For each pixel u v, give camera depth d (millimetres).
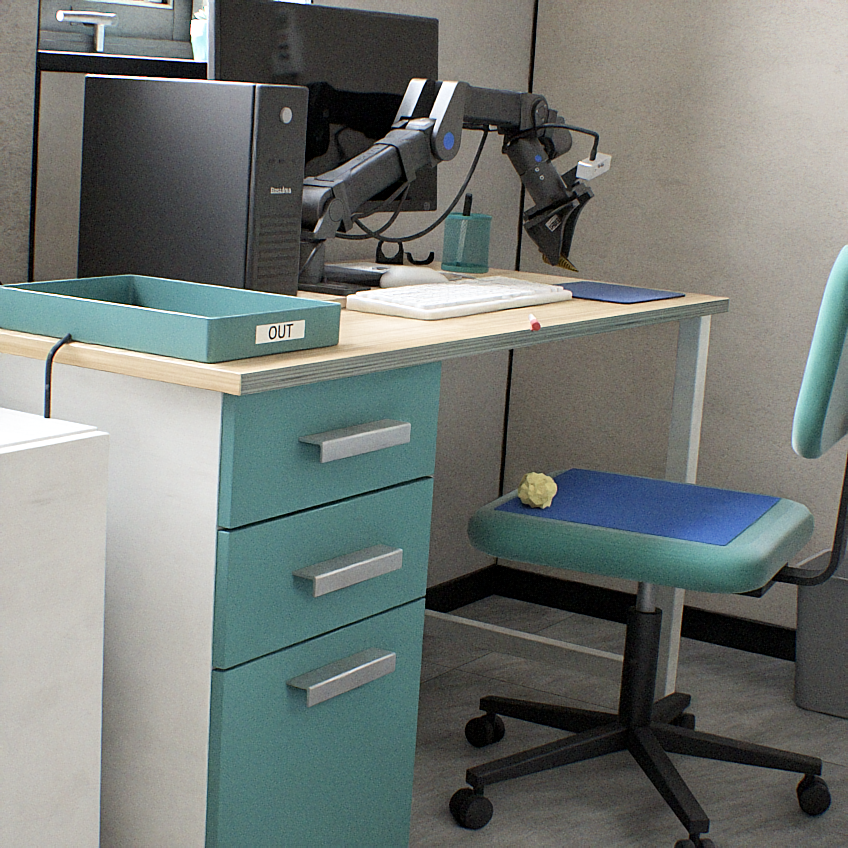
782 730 3077
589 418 3659
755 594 2525
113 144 2388
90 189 2420
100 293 2238
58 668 1930
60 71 2511
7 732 1876
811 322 3378
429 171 2963
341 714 2188
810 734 3064
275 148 2290
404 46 2877
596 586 3690
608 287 2956
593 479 2814
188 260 2343
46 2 2757
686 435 2968
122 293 2273
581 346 3648
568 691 3221
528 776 2801
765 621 3504
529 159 2916
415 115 2728
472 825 2574
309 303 2138
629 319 2647
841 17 3268
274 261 2327
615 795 2743
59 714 1943
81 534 1930
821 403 2330
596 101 3560
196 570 1970
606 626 3638
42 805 1940
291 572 2051
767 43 3353
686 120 3462
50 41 2743
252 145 2266
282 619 2050
